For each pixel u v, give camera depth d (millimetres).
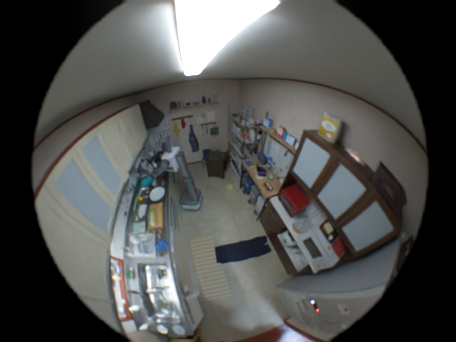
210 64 655
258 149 2423
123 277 501
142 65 310
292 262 1147
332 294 251
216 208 2363
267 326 528
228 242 1813
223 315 773
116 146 848
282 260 1384
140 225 1127
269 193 1601
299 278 966
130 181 1447
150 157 2317
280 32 142
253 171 1962
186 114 2521
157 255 908
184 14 59
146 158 2244
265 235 1892
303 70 494
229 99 2619
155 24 72
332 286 343
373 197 339
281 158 1731
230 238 1872
